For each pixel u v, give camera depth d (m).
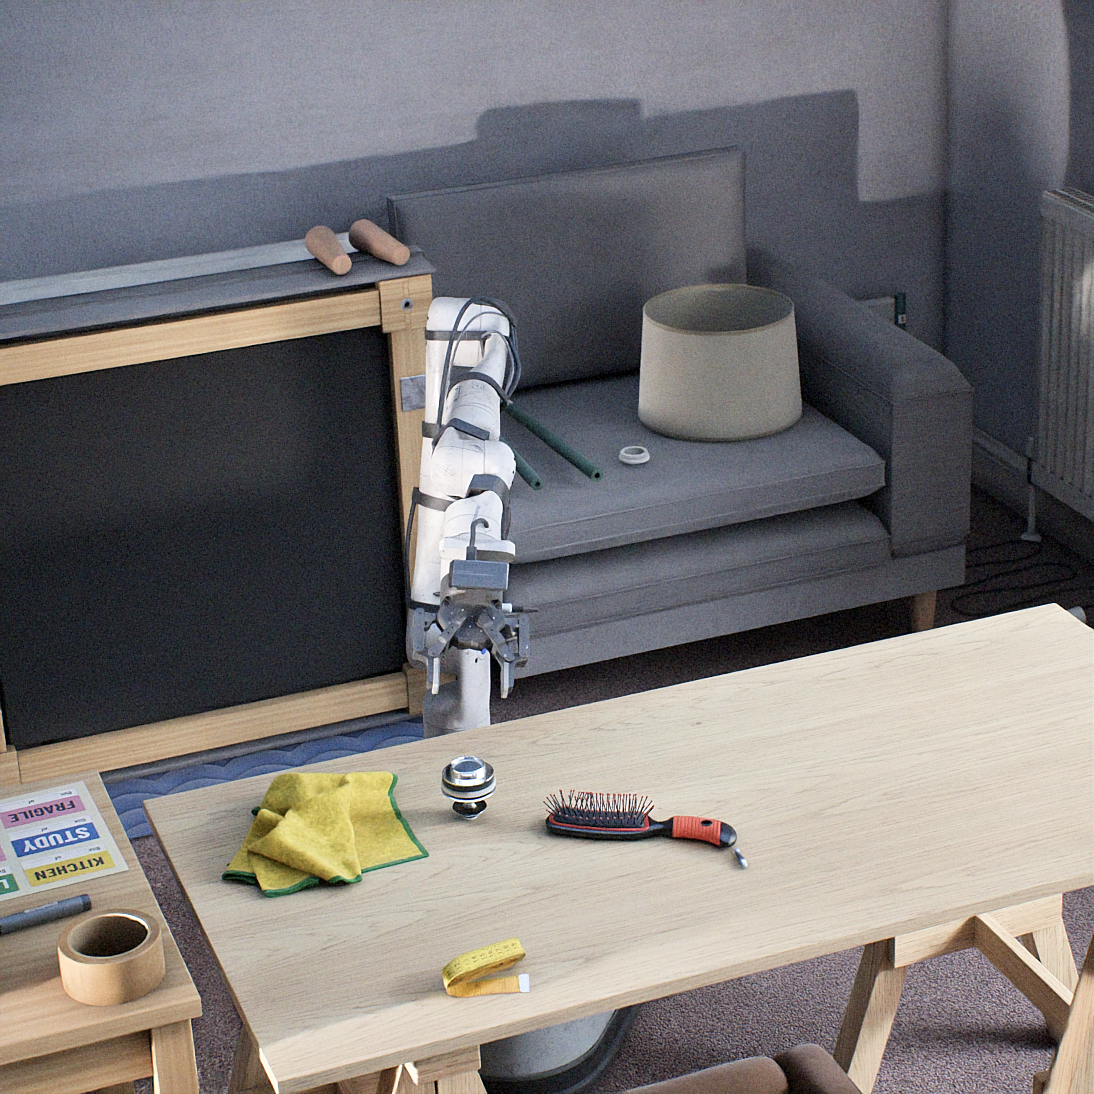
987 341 5.211
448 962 2.581
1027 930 3.324
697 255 4.708
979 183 5.128
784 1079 3.225
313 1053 2.443
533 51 4.823
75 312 3.997
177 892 3.936
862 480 4.401
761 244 5.152
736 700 3.094
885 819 2.811
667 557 4.321
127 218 4.646
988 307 5.182
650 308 4.539
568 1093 3.374
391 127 4.772
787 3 4.984
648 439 4.463
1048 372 4.821
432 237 4.504
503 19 4.778
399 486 4.274
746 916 2.638
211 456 4.139
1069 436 4.779
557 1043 3.349
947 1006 3.561
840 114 5.114
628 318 4.699
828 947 2.594
